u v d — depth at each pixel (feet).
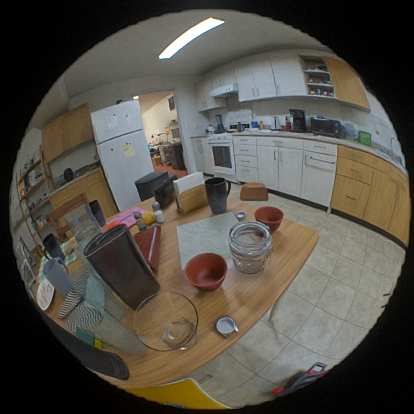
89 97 5.206
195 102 9.633
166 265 1.345
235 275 1.155
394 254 2.084
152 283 1.028
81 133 5.245
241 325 0.792
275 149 5.999
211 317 0.876
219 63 6.927
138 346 0.675
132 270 0.876
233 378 1.543
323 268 3.304
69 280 1.011
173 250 1.512
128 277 0.858
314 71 3.320
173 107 14.490
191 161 11.170
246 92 6.449
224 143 7.902
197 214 2.048
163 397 0.511
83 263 1.424
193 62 6.351
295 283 3.212
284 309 2.714
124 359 0.548
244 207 2.022
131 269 0.870
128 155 6.230
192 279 1.031
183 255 1.424
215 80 7.351
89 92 5.025
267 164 6.678
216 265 1.121
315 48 2.341
